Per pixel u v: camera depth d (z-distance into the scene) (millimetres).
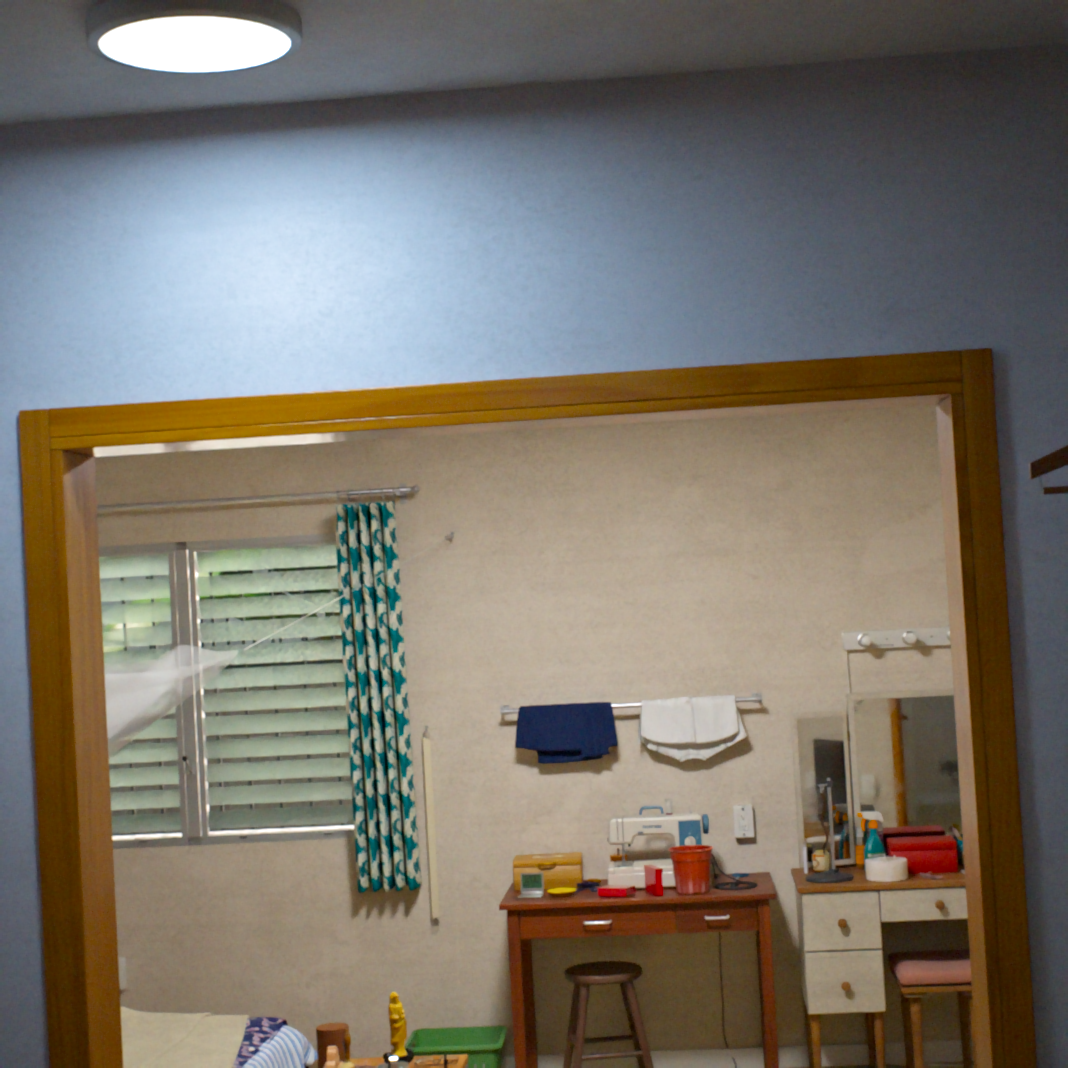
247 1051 5556
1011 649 2954
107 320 3089
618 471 7267
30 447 3082
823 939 6711
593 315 3023
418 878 7214
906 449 7178
